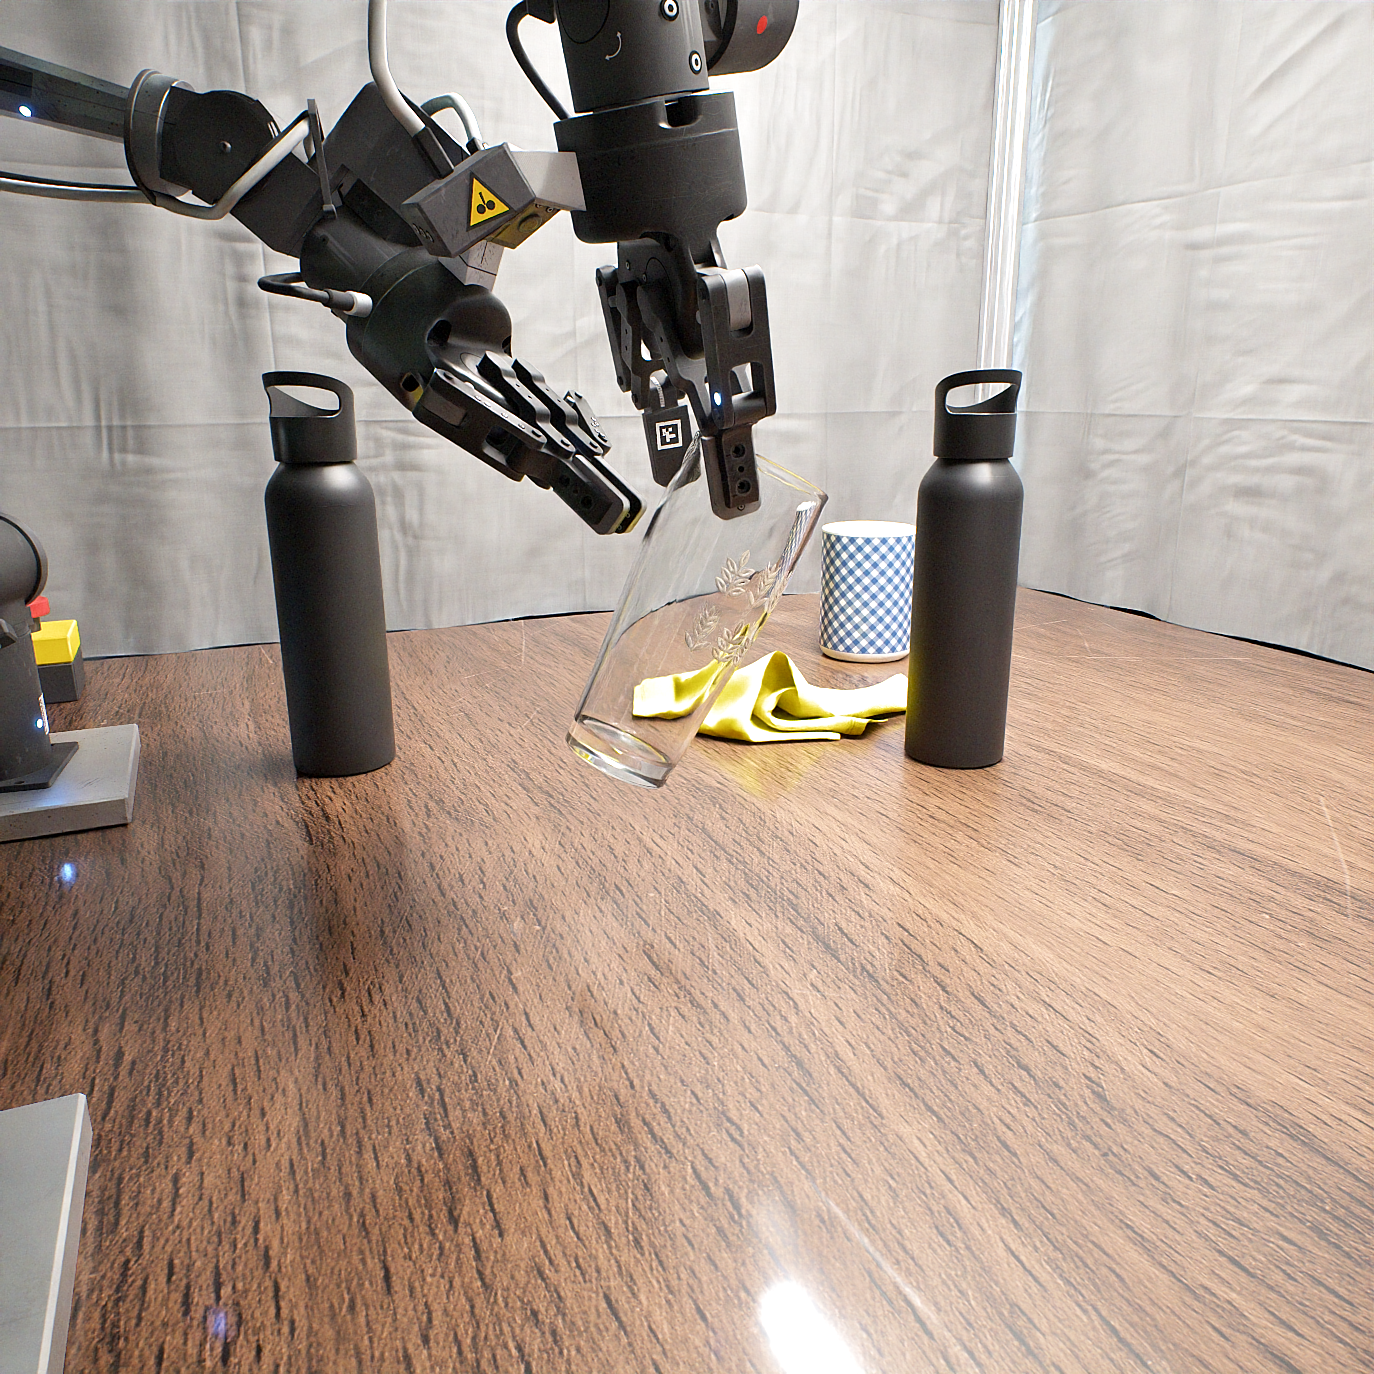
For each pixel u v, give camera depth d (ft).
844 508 4.271
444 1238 1.058
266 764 2.369
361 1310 0.976
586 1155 1.171
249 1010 1.443
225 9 3.023
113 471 3.185
